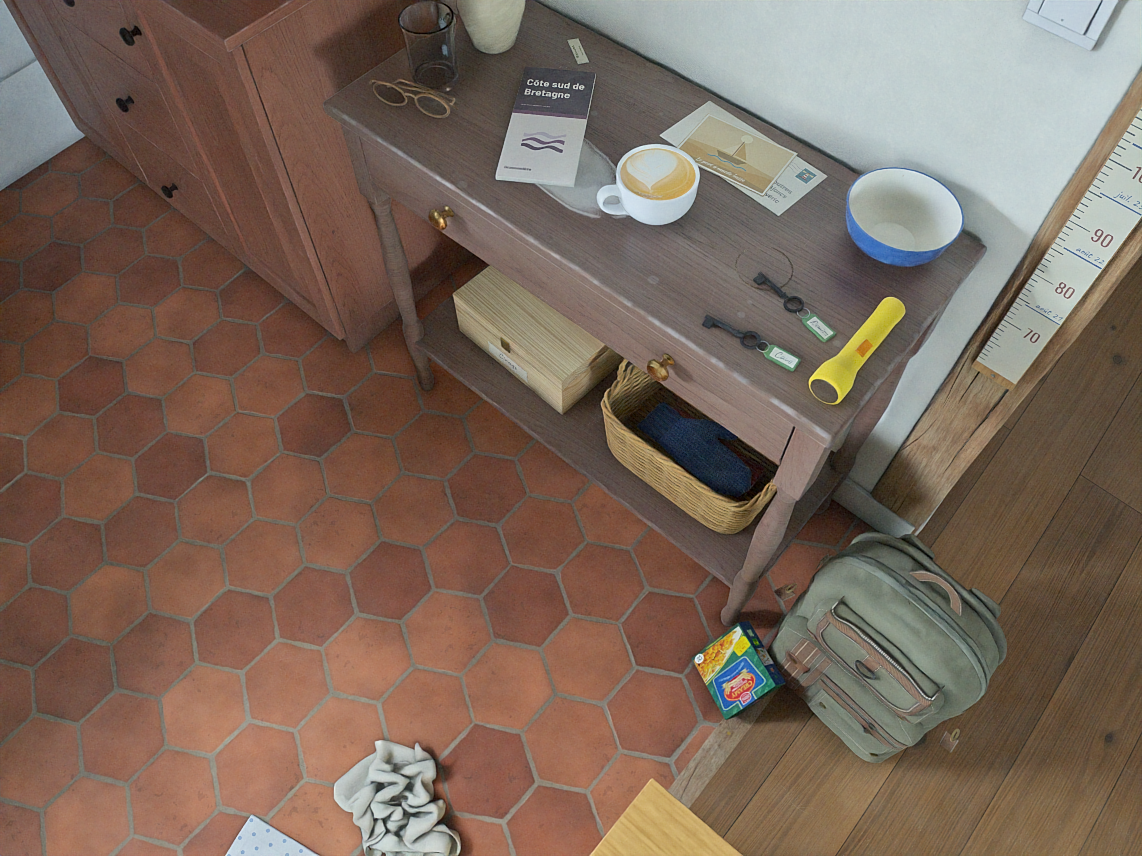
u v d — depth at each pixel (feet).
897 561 4.442
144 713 5.356
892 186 3.812
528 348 5.467
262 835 4.989
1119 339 6.787
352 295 6.290
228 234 6.633
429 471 6.213
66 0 5.239
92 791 5.118
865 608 4.350
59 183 7.695
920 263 3.592
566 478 6.182
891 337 3.554
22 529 5.986
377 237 6.129
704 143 4.115
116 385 6.590
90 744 5.257
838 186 3.985
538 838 5.005
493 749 5.258
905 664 4.266
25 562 5.861
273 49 4.536
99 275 7.143
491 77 4.374
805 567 5.840
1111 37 2.918
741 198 3.946
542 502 6.089
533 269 4.116
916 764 5.196
